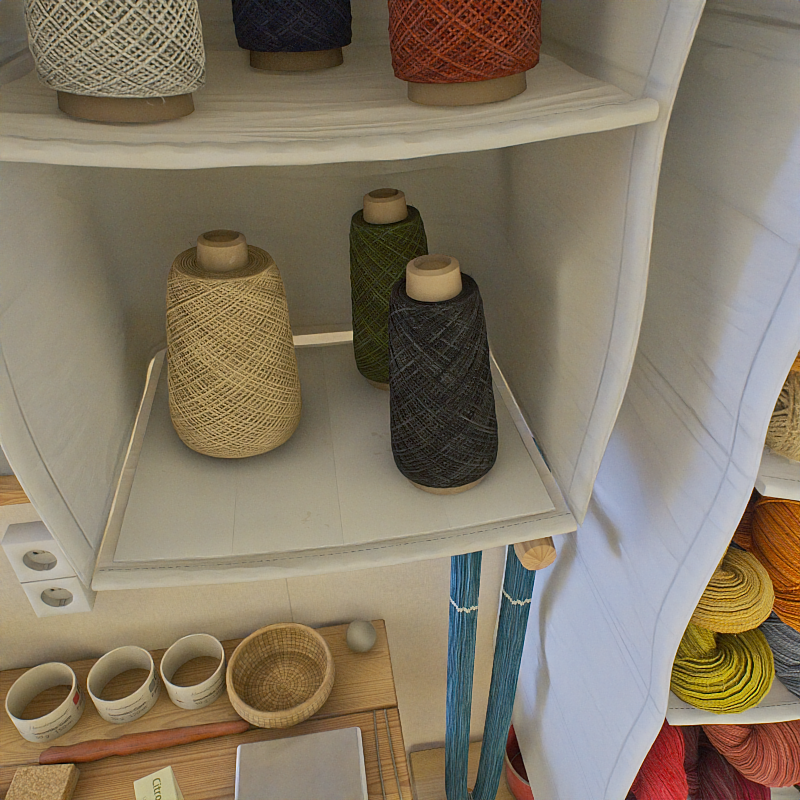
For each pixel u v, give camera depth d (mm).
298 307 676
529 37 337
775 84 345
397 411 470
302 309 677
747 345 377
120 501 491
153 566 443
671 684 555
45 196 419
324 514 487
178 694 910
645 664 556
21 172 384
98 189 558
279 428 518
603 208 389
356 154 301
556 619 736
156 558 445
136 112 324
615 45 353
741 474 406
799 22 328
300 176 603
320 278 662
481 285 675
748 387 380
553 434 504
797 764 619
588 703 674
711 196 399
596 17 370
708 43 397
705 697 537
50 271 414
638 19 331
